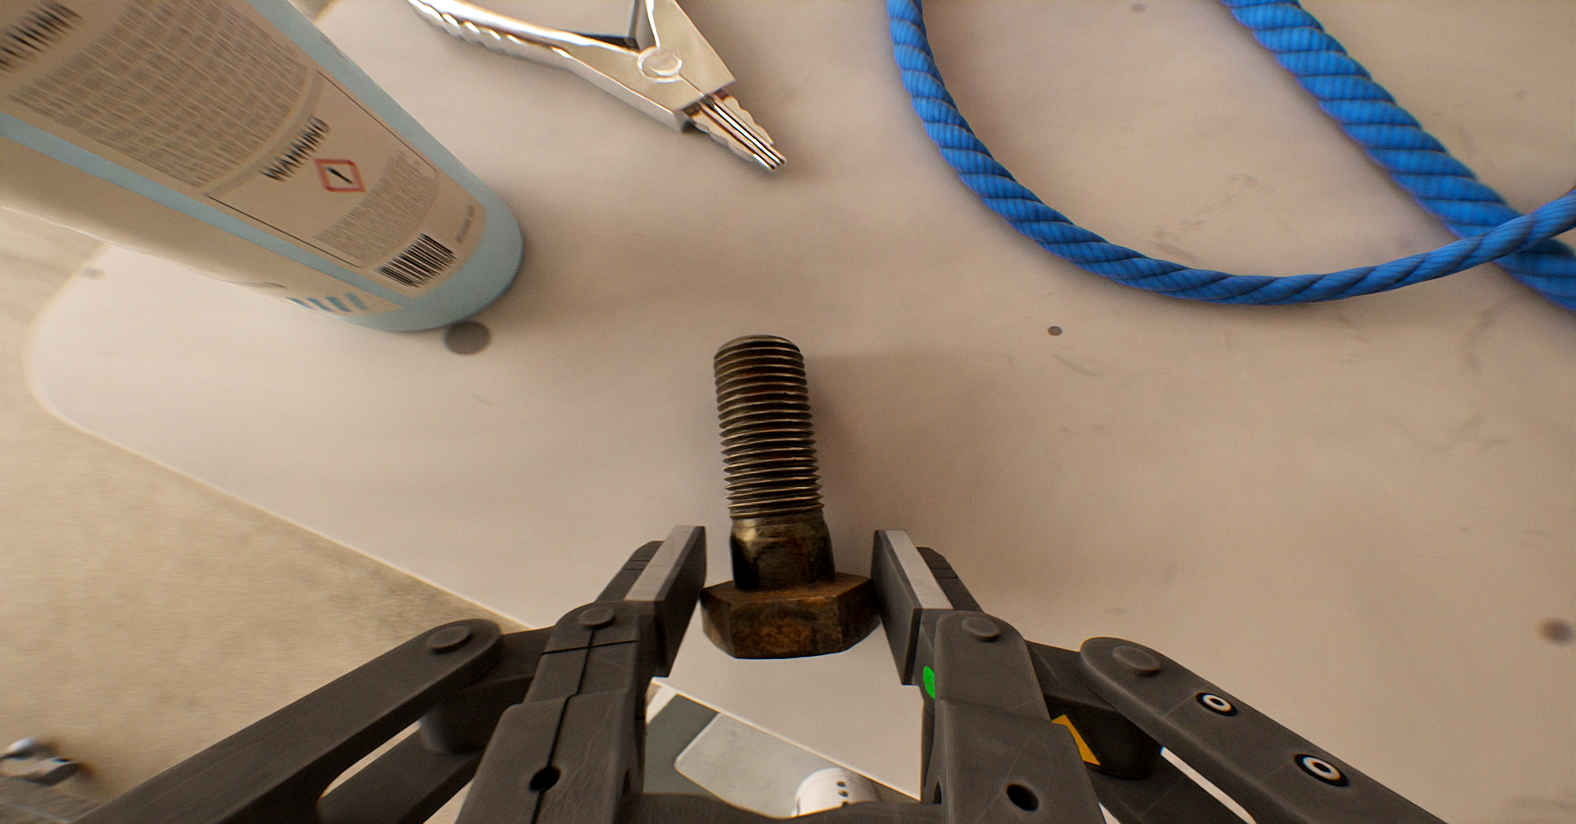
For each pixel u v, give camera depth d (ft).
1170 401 0.418
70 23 0.178
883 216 0.452
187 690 2.757
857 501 0.413
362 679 0.186
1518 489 0.398
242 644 2.786
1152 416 0.416
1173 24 0.472
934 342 0.432
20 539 2.920
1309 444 0.409
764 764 1.678
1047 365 0.426
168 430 0.443
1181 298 0.431
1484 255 0.376
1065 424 0.418
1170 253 0.438
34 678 2.794
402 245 0.336
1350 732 0.375
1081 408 0.419
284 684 2.745
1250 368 0.420
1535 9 0.462
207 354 0.452
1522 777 0.367
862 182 0.458
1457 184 0.407
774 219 0.455
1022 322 0.432
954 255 0.444
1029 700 0.180
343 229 0.300
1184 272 0.401
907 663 0.261
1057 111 0.462
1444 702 0.376
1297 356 0.420
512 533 0.419
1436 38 0.461
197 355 0.453
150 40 0.195
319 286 0.336
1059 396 0.421
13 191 0.219
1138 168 0.451
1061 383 0.423
